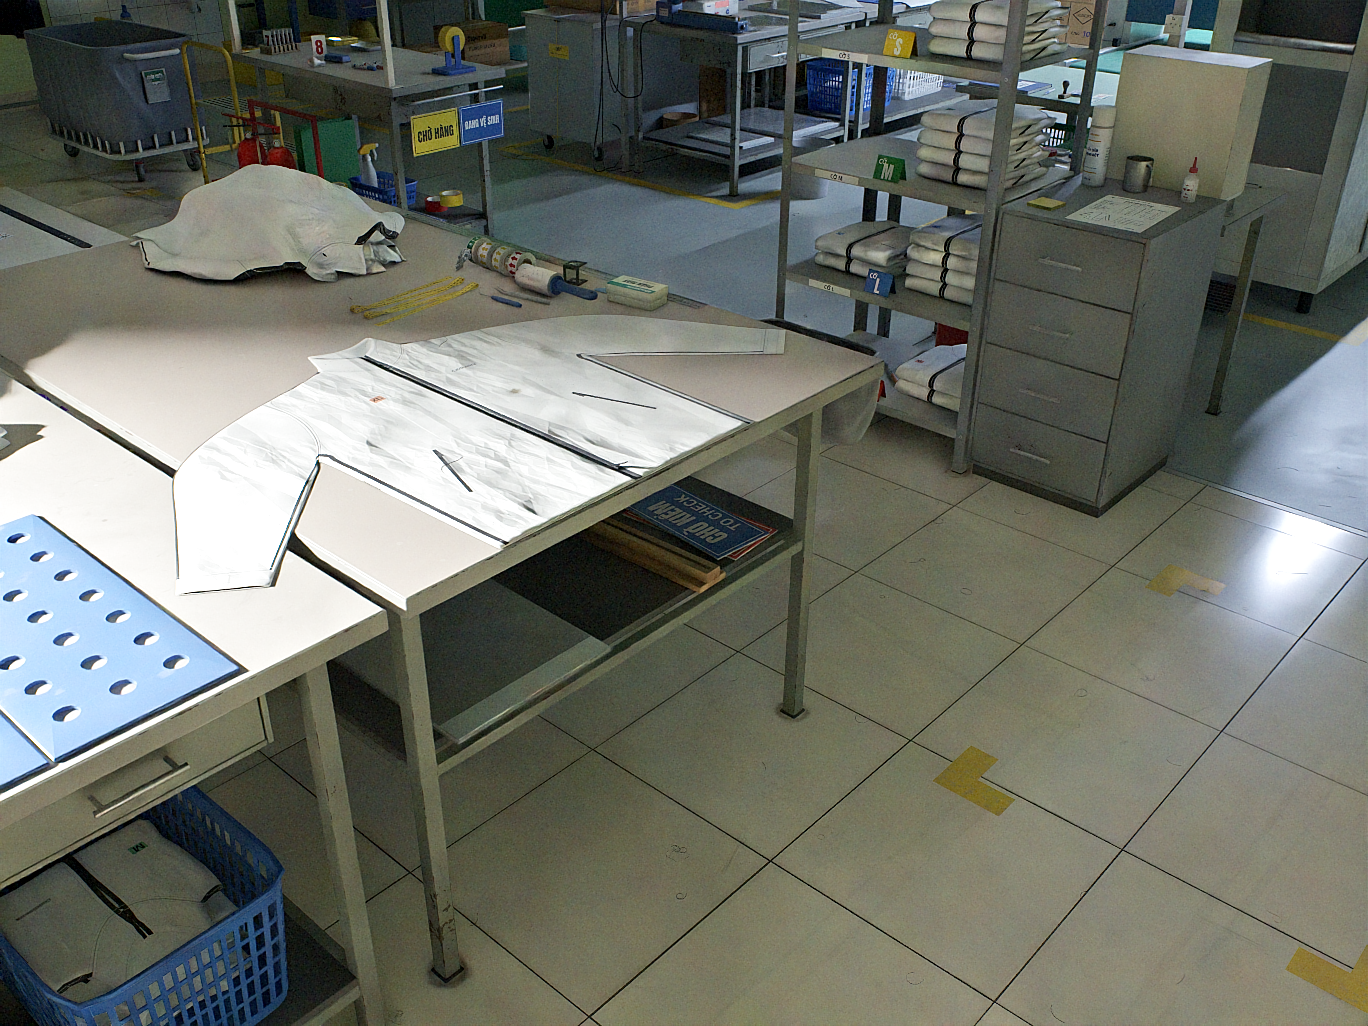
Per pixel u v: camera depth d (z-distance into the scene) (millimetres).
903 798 2670
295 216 2838
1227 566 3476
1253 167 5058
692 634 3189
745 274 5576
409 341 2538
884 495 3823
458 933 2352
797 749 2807
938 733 2855
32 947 1932
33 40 6842
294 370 2410
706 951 2316
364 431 2170
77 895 2020
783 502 3784
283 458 2082
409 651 1907
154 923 1970
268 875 1975
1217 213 3554
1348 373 4638
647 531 2661
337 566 1825
